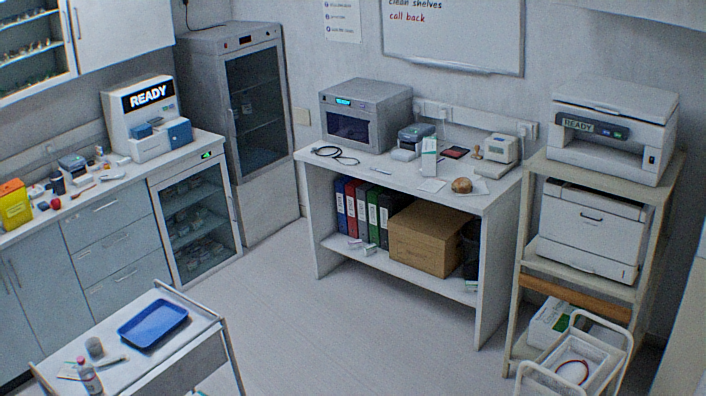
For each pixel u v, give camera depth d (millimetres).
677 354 2163
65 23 2702
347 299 3446
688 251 2490
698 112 2206
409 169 2912
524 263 2402
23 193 2578
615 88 2145
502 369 2745
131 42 3086
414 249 3164
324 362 2967
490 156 2848
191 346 1845
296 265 3801
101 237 2986
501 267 2875
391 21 3111
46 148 3065
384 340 3098
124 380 1691
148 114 3264
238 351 3066
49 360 1759
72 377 1682
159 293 2122
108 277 3082
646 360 2735
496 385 2728
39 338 2762
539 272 3167
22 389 2719
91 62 2913
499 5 2650
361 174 2907
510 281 3045
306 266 3785
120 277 3152
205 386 2822
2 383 2584
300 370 2919
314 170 3330
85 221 2878
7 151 2904
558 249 2328
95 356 1791
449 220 3167
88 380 1576
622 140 1944
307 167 3276
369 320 3259
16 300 2604
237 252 3873
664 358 2217
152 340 1869
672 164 2141
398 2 3025
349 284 3581
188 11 3691
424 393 2724
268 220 4105
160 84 3270
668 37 2165
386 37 3181
